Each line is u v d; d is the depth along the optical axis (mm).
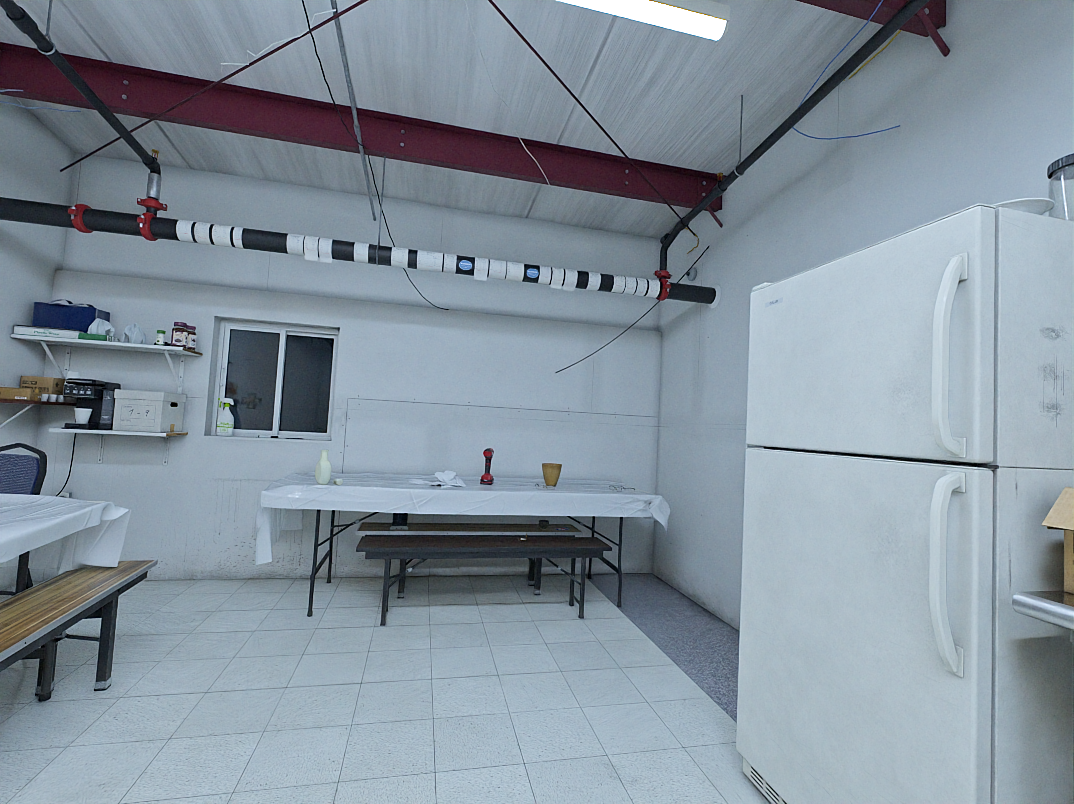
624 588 3684
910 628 1142
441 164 3080
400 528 3279
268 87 2740
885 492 1224
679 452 3818
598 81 2585
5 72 2557
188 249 3512
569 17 2217
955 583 1053
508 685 2230
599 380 4091
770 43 2316
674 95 2661
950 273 1072
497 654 2523
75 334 3053
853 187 2380
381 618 2798
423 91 2714
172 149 3310
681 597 3551
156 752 1678
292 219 3673
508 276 3128
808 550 1451
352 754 1721
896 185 2158
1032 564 1051
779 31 2254
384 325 3725
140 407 3107
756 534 1677
